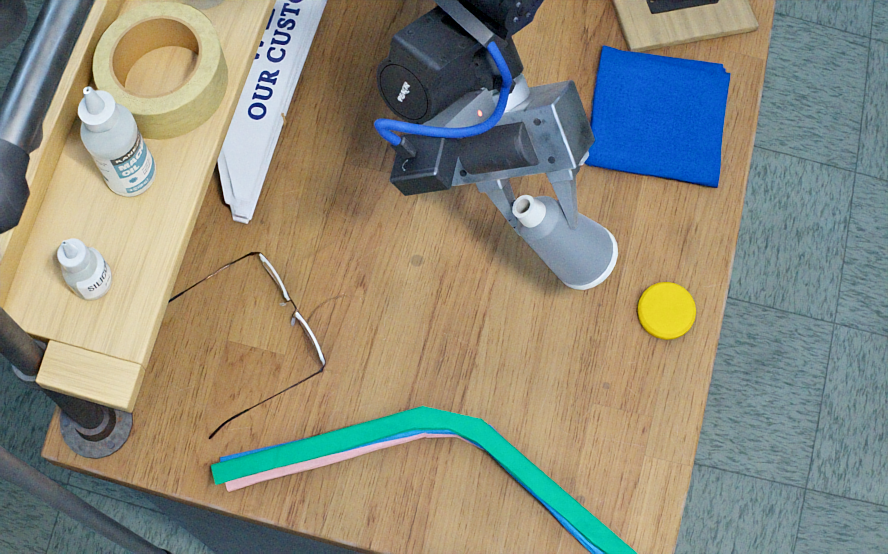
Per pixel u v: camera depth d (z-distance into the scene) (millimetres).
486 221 1296
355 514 1197
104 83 1044
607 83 1334
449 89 973
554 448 1217
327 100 1345
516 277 1276
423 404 1233
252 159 1273
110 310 1026
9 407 2161
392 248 1287
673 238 1288
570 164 1024
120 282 1034
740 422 2142
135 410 1232
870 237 2255
